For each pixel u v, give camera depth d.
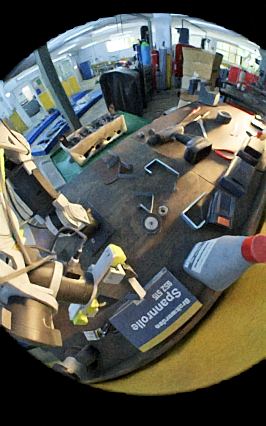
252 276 0.206
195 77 0.778
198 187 0.419
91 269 0.165
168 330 0.186
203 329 0.192
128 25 1.745
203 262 0.195
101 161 0.506
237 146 0.510
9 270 0.053
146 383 0.086
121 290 0.295
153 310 0.209
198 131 0.568
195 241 0.341
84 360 0.139
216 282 0.156
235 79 1.177
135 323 0.197
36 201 0.191
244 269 0.132
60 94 0.814
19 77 1.347
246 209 0.369
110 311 0.268
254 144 0.370
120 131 0.681
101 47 4.356
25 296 0.061
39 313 0.060
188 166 0.464
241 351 0.071
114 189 0.439
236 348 0.084
